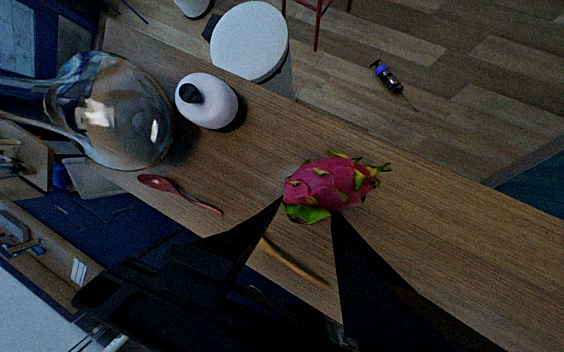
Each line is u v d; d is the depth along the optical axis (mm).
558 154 722
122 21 1277
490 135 855
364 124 1007
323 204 89
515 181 777
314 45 925
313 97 1045
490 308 160
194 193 231
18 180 1289
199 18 1097
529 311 151
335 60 953
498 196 132
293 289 231
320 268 206
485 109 831
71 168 666
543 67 735
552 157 731
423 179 144
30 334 696
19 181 1285
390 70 894
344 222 89
